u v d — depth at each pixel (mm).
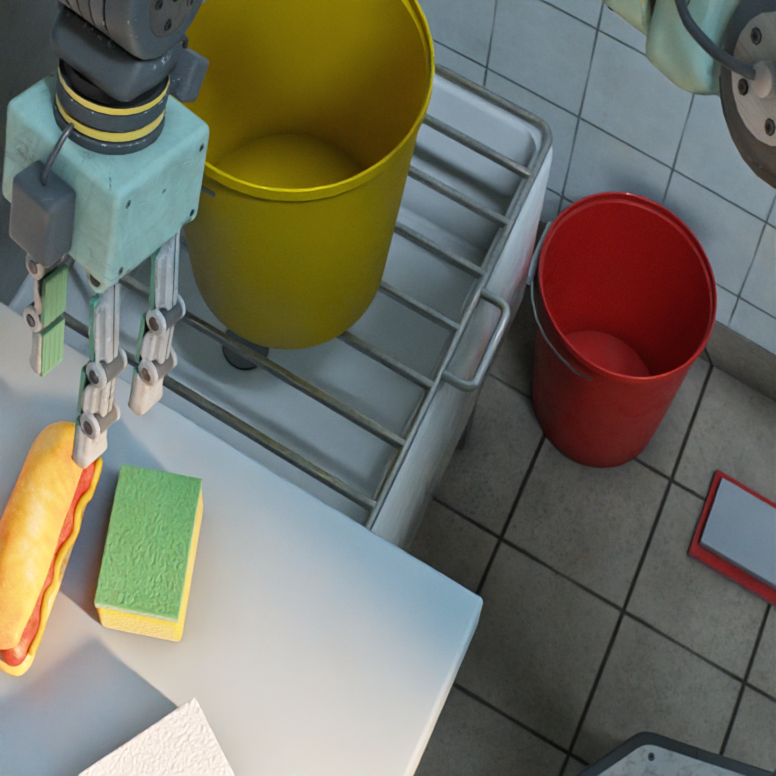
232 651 987
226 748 956
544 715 1953
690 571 2062
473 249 1885
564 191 2144
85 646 981
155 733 920
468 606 1013
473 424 2147
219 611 999
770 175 736
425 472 1611
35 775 937
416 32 1403
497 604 2022
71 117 750
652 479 2126
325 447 1744
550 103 2038
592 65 1948
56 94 760
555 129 2067
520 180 1754
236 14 1475
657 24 777
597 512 2096
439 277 1864
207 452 1053
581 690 1972
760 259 2021
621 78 1936
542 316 1984
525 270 1804
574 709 1959
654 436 2158
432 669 991
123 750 913
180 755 915
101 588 962
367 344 1532
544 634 2006
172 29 724
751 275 2052
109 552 974
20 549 939
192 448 1054
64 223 760
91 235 765
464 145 1670
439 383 1521
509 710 1953
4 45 1331
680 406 2185
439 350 1815
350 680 983
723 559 2062
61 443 975
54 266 868
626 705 1966
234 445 1737
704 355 2217
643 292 2140
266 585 1010
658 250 2076
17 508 950
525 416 2159
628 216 2060
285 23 1504
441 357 1549
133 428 1058
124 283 1551
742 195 1959
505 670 1979
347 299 1478
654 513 2101
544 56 1983
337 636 997
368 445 1749
